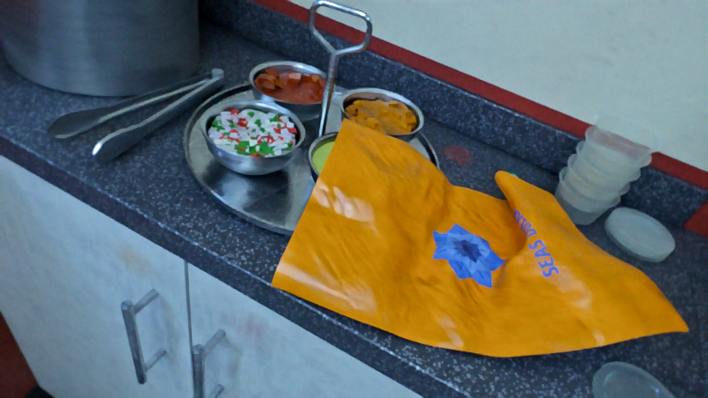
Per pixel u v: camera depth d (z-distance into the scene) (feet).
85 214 1.637
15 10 1.587
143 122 1.637
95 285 1.942
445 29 2.018
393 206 1.474
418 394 1.282
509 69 1.991
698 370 1.422
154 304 1.789
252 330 1.560
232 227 1.447
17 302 2.550
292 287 1.275
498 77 2.029
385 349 1.244
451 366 1.246
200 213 1.462
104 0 1.580
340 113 2.064
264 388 1.763
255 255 1.384
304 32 2.278
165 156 1.626
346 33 2.233
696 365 1.436
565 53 1.862
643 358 1.411
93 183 1.459
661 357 1.429
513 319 1.337
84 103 1.750
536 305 1.347
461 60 2.060
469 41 2.001
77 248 1.822
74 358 2.650
